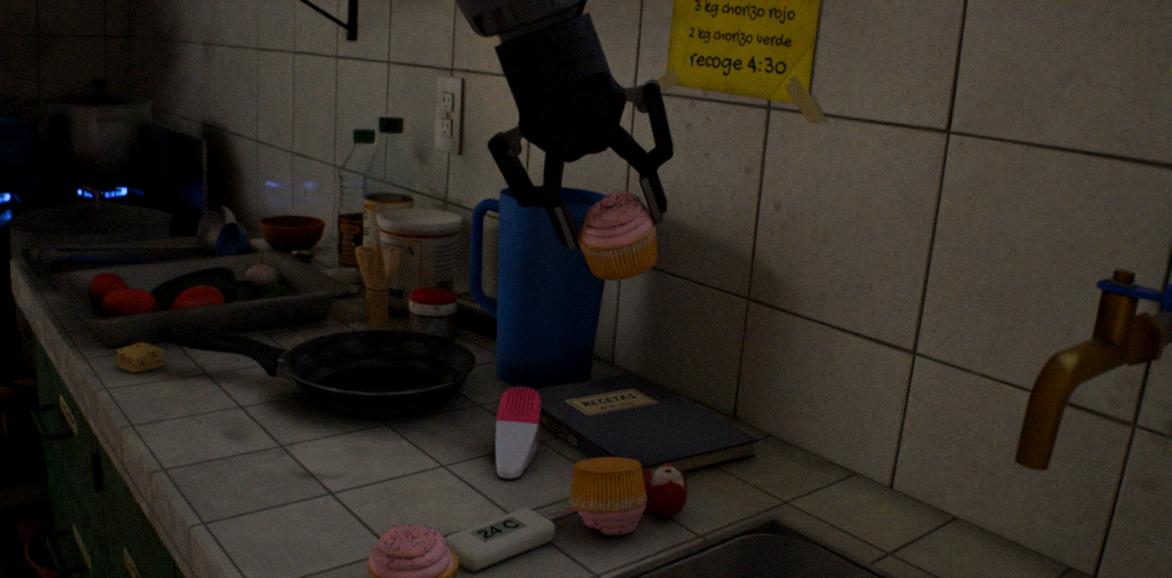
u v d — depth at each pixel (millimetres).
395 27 1518
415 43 1473
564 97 696
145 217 1762
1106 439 711
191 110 2403
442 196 1452
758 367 991
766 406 987
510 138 717
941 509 834
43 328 1208
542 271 1025
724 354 1027
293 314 1218
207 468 811
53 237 1619
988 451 793
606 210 719
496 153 714
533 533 719
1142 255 678
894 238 849
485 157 1350
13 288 1434
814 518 806
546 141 701
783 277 953
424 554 618
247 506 752
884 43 835
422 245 1272
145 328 1092
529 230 1017
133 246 1488
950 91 790
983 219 778
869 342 880
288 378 1006
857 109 865
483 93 1338
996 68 755
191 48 2364
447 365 1071
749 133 969
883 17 833
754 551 774
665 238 1081
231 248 1517
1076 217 716
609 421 944
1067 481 739
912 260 836
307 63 1800
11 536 1557
